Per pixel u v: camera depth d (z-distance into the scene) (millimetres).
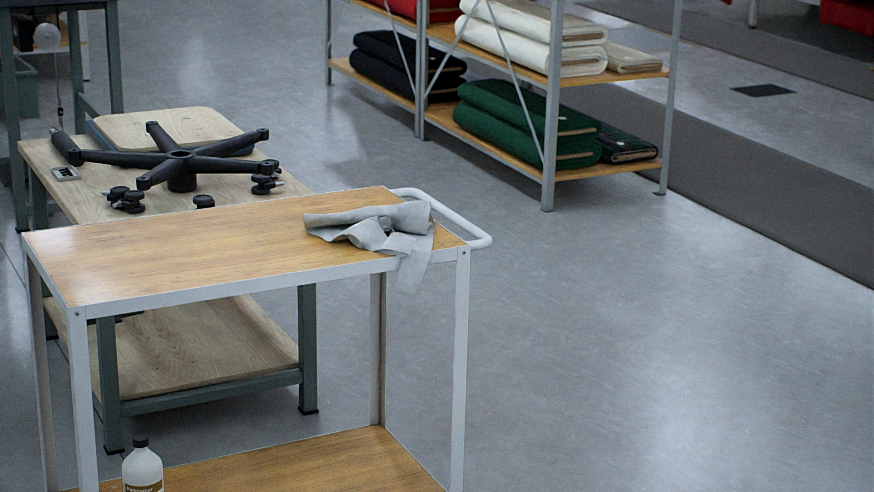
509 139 5580
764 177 5870
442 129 6113
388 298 4533
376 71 6679
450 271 4774
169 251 2827
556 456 3556
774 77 7668
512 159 5578
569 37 5220
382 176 5790
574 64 5307
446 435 3651
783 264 4906
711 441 3650
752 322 4408
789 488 3427
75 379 2593
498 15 5554
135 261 2770
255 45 8176
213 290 2662
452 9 6267
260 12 9149
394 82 6503
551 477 3454
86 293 2607
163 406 3543
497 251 4971
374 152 6122
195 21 8818
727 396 3904
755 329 4355
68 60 7703
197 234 2927
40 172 3712
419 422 3717
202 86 7200
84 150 3528
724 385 3970
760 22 9182
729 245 5081
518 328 4324
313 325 3661
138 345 3806
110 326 3398
